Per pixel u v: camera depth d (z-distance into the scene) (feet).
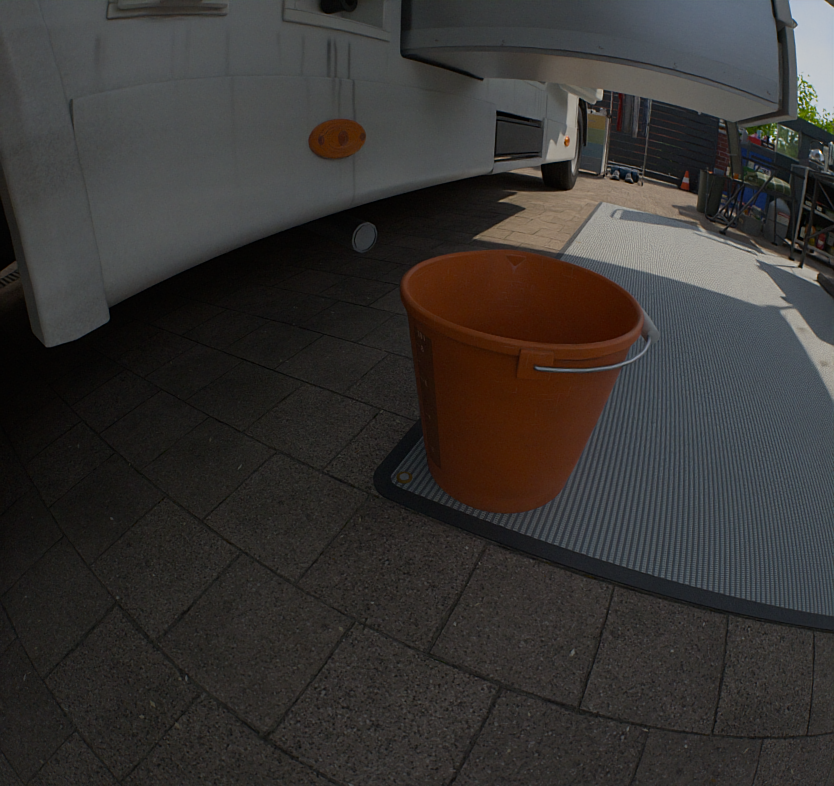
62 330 0.818
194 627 1.228
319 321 3.191
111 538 1.479
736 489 1.781
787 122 7.757
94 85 0.672
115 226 0.913
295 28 1.180
